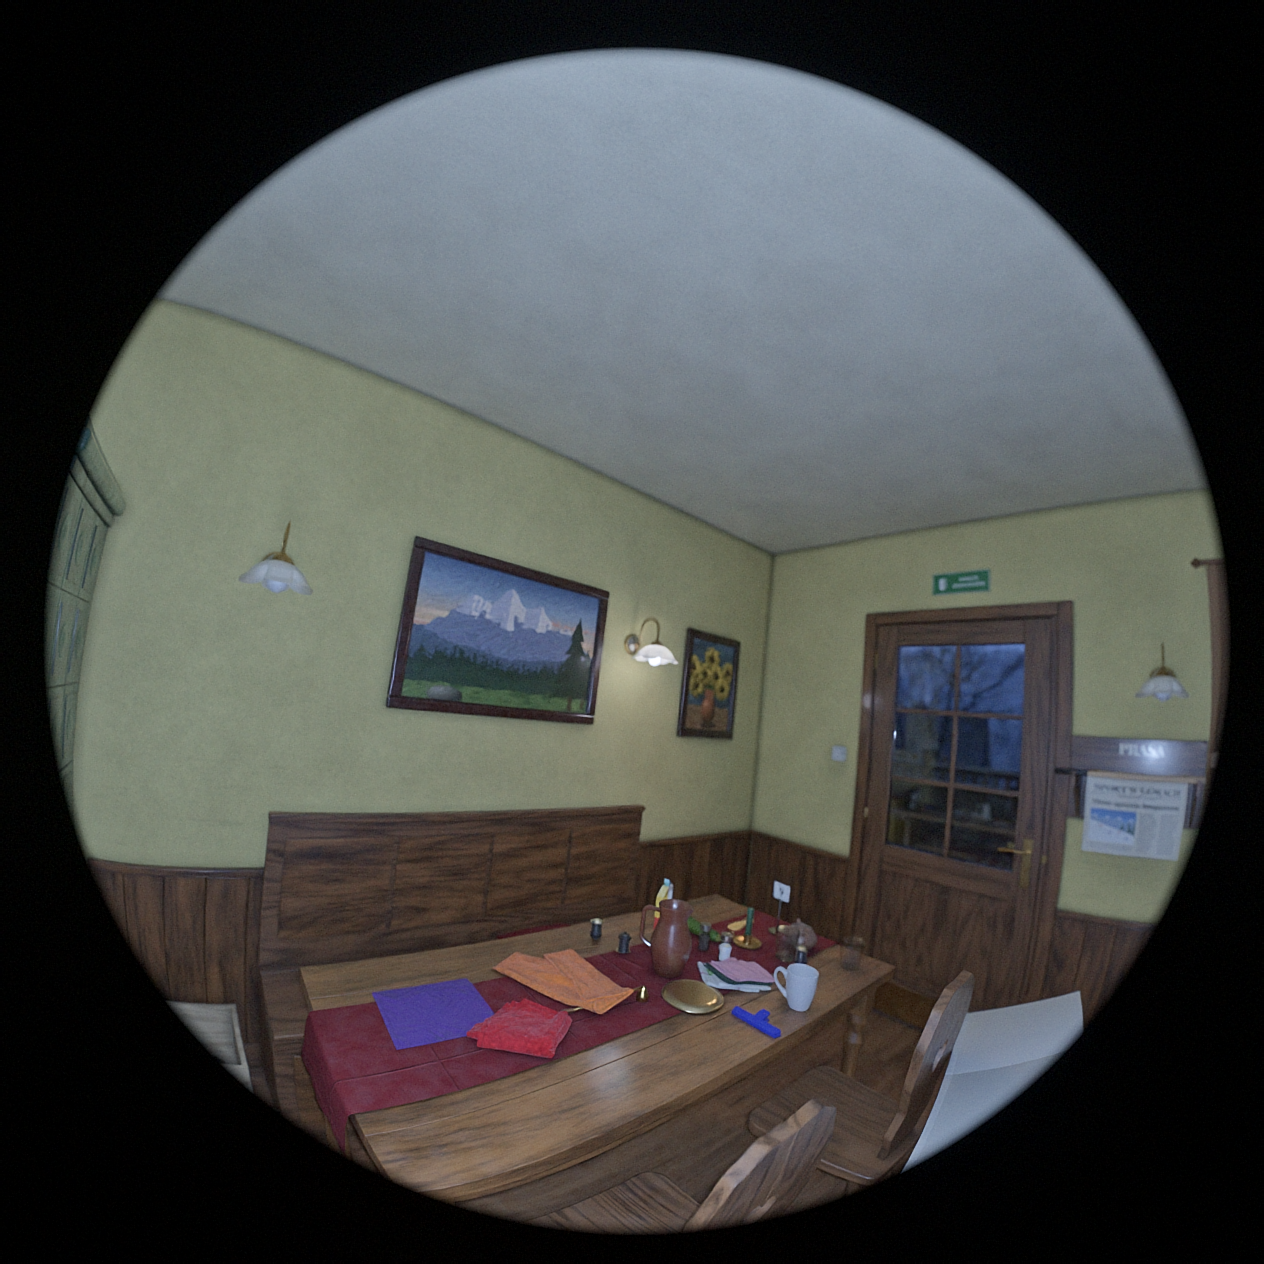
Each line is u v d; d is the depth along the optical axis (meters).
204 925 1.488
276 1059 1.224
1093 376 1.399
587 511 2.591
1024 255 1.052
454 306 1.532
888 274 1.225
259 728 1.662
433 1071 0.895
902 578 2.891
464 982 1.251
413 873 1.915
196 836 1.513
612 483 2.700
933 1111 0.909
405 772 1.986
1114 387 1.414
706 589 3.159
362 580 1.903
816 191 1.027
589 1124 0.819
